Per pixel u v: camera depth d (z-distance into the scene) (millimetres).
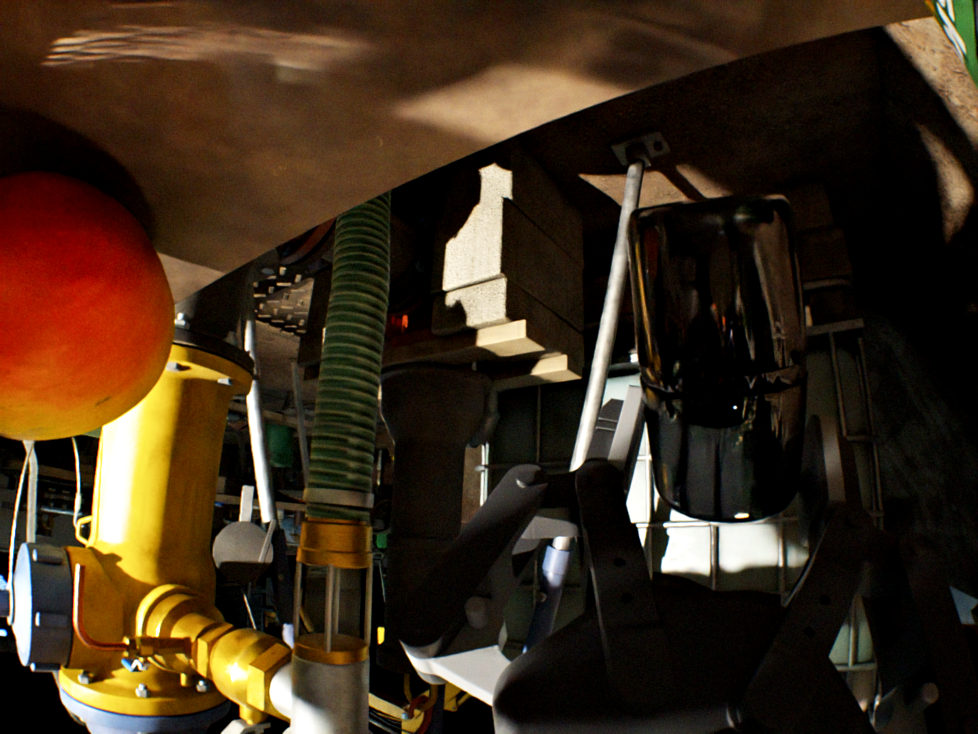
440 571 120
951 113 748
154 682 590
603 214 1510
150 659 569
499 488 139
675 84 1001
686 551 1268
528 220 1207
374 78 149
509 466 1603
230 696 468
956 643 84
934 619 90
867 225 1403
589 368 1535
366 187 206
